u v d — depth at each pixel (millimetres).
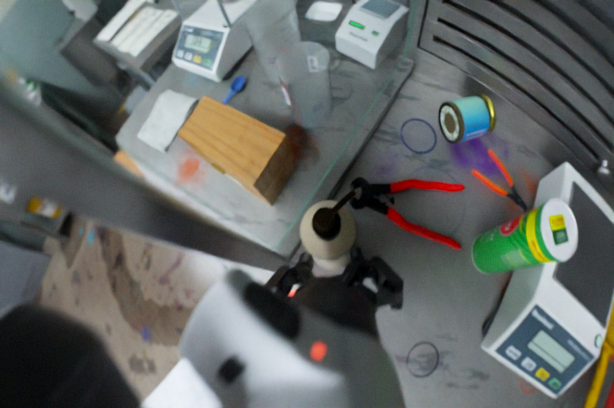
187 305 1329
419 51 418
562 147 311
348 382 85
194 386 494
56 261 1657
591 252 215
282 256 381
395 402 84
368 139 431
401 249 377
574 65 198
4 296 1212
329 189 399
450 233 369
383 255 379
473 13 302
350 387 83
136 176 107
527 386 264
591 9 133
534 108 314
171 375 509
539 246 191
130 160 914
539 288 233
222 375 98
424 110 438
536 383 232
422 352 326
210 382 105
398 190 391
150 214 110
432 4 314
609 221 215
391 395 86
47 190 57
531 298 238
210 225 164
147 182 116
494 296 326
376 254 382
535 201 335
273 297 111
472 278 342
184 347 109
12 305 1313
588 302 198
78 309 1462
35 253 1482
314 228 251
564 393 228
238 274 108
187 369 509
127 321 1362
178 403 485
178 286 1372
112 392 56
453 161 400
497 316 298
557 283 225
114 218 91
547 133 323
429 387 307
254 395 91
